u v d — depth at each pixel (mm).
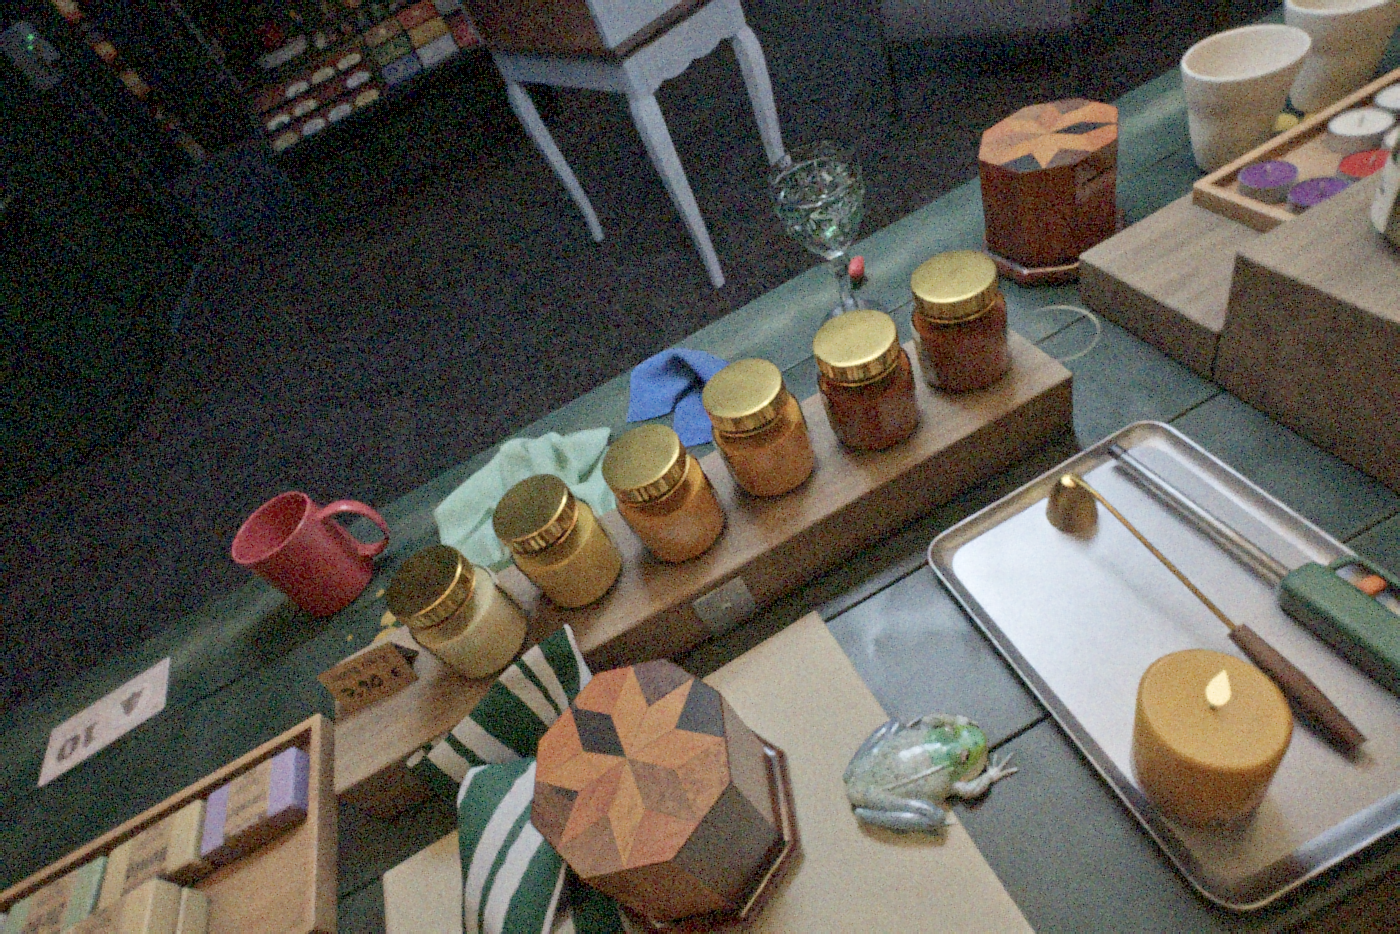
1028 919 385
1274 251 466
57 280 3497
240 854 569
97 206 4133
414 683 555
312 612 726
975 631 497
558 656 497
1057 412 554
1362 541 450
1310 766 384
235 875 563
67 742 739
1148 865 383
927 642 503
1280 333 478
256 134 3661
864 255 818
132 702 745
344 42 3839
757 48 2207
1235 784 331
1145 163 756
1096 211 647
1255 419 528
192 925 529
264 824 557
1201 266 572
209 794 615
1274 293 467
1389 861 354
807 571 558
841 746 477
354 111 3612
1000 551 524
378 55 3683
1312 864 356
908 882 414
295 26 5005
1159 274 582
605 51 1970
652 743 397
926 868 416
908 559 550
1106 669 448
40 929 559
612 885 371
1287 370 489
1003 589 505
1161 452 531
